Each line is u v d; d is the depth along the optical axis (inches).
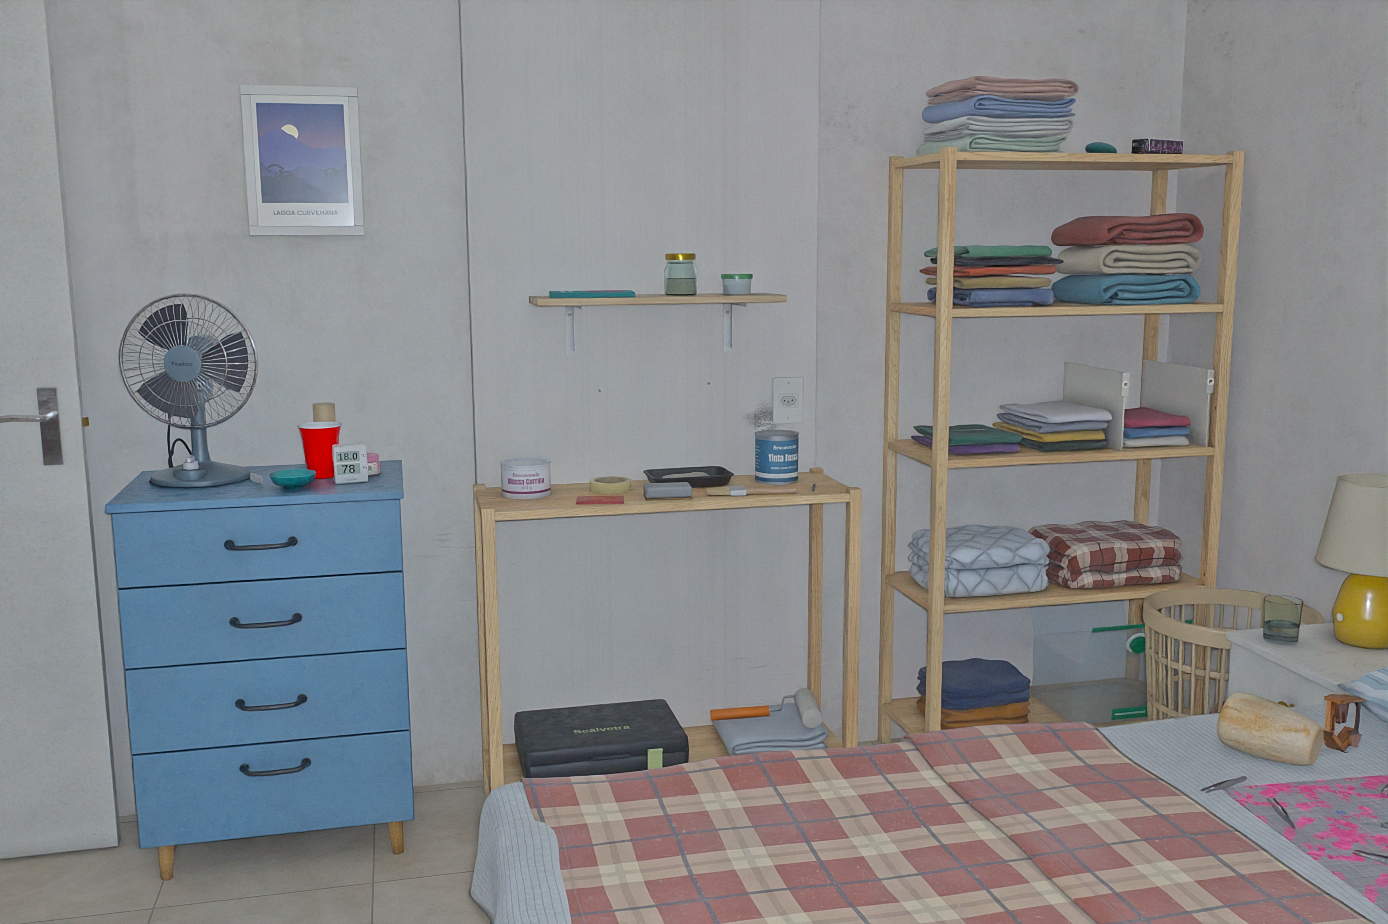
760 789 73.40
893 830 68.38
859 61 127.15
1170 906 59.92
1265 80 122.97
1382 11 108.25
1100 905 60.07
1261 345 125.24
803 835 67.86
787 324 127.43
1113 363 139.28
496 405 121.99
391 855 114.22
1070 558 129.03
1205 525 130.15
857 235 130.07
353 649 108.57
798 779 74.56
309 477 107.83
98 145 112.42
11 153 104.35
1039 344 136.83
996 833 67.98
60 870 111.80
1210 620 131.33
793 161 124.84
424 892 107.67
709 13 120.61
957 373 135.16
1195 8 133.03
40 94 104.18
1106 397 128.71
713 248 124.41
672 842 67.10
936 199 131.42
